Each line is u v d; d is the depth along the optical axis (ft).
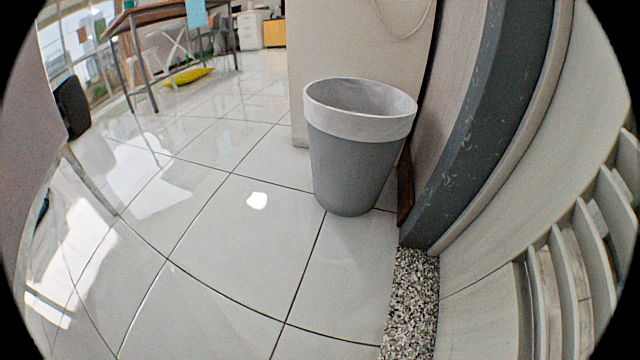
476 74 0.499
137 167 1.829
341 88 1.277
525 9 0.181
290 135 2.211
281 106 2.828
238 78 4.314
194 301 0.911
